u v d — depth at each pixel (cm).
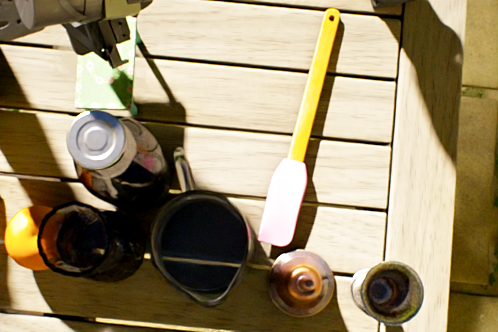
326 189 93.0
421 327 91.0
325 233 92.3
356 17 95.6
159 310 91.0
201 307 91.1
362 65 94.9
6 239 87.0
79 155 66.3
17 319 90.9
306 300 86.4
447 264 91.9
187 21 95.5
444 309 91.2
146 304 91.1
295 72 96.8
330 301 91.3
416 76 94.8
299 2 95.9
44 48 97.0
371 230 92.4
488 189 167.7
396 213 92.6
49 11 62.8
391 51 95.1
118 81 88.1
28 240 85.5
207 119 94.1
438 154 93.6
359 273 91.6
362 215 92.6
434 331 90.9
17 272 91.5
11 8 69.3
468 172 168.1
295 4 96.0
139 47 95.0
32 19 63.1
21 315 91.1
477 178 167.9
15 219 86.7
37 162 93.2
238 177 93.1
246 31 95.3
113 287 91.4
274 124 94.0
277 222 90.7
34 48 95.2
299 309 89.6
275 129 94.0
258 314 91.1
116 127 66.7
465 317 164.1
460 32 95.5
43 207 88.1
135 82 94.6
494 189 168.1
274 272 90.6
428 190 93.0
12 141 93.5
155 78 94.7
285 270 89.0
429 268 91.8
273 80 94.7
